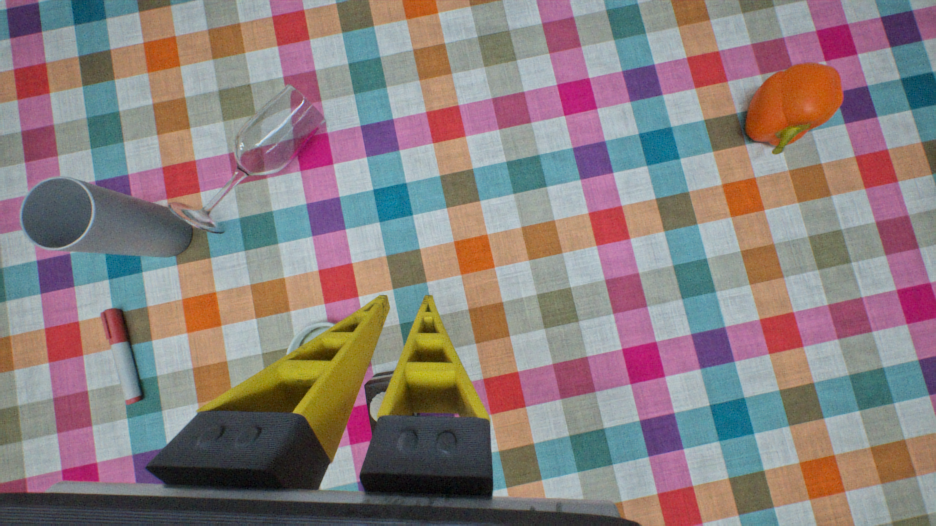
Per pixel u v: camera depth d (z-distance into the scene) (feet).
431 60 1.227
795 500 1.106
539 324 1.154
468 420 0.197
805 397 1.130
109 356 1.157
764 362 1.139
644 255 1.169
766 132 1.094
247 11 1.246
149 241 1.030
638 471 1.116
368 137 1.207
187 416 1.140
